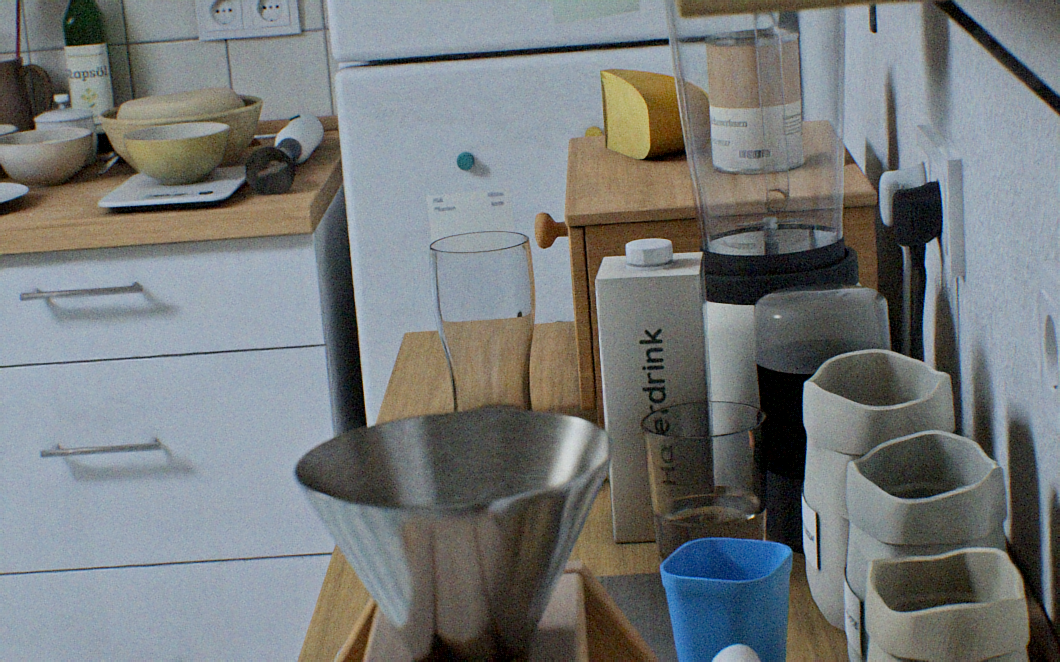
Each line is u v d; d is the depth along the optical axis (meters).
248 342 2.942
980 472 1.288
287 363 2.947
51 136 3.240
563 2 2.786
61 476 2.993
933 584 1.177
